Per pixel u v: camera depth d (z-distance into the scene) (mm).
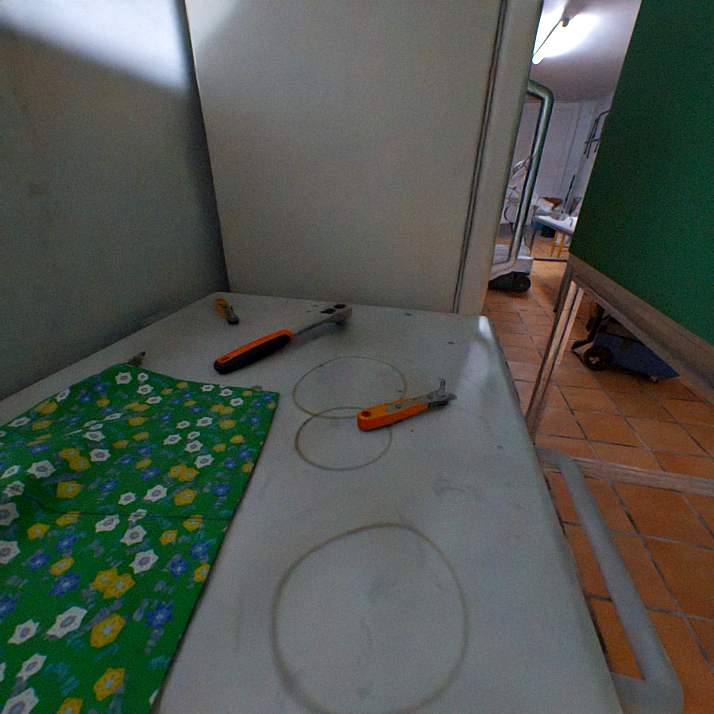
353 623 204
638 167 666
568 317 1027
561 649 195
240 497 281
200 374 448
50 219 464
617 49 4229
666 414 1895
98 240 533
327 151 648
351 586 222
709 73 505
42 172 448
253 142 666
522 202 646
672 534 1249
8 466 269
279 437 346
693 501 1381
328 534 254
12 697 169
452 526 263
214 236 812
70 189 484
